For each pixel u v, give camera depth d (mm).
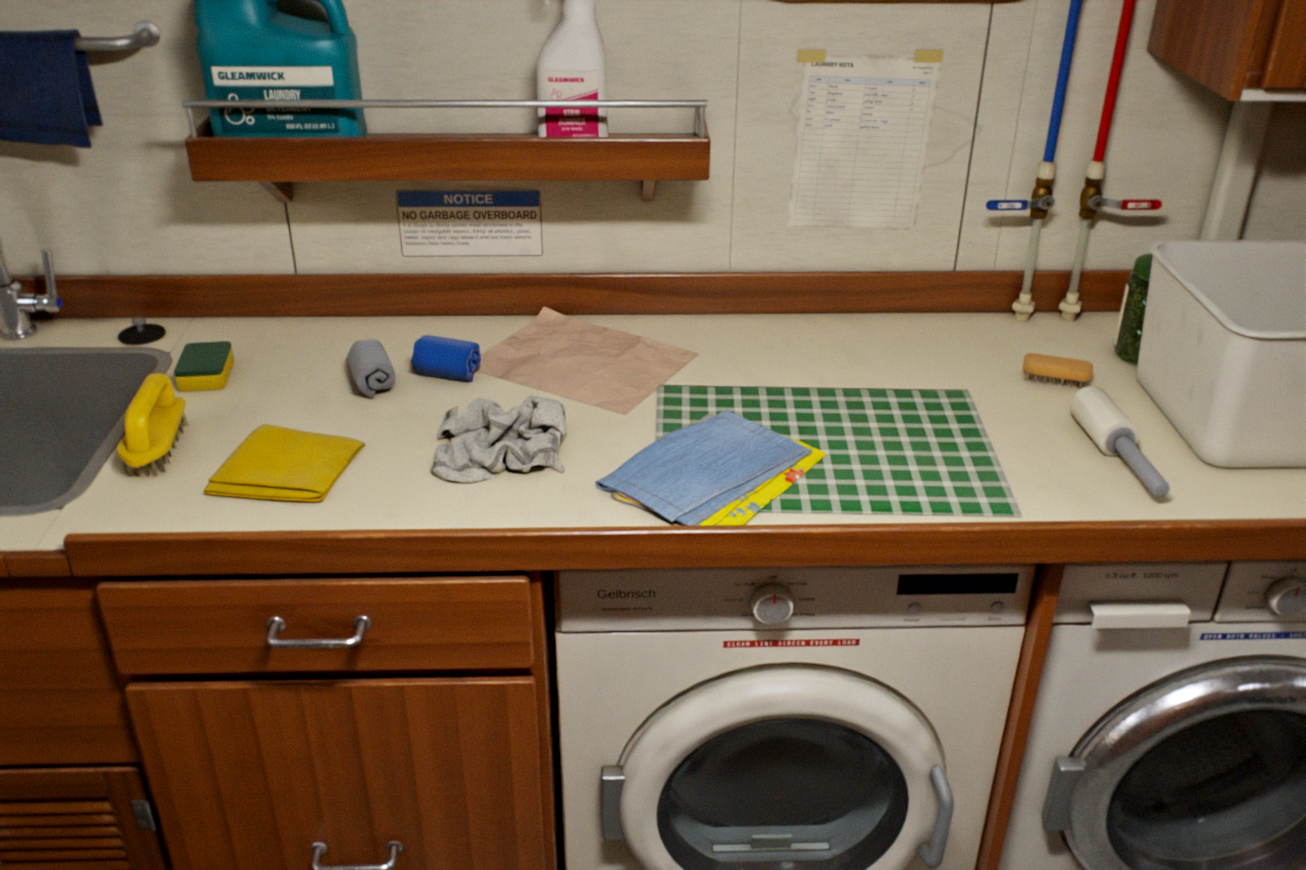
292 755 1532
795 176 1841
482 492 1490
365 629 1430
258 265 1884
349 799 1575
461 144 1635
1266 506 1480
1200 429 1559
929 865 1653
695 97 1776
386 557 1384
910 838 1680
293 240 1866
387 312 1917
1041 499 1489
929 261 1921
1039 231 1863
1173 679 1622
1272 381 1477
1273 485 1521
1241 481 1528
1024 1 1724
